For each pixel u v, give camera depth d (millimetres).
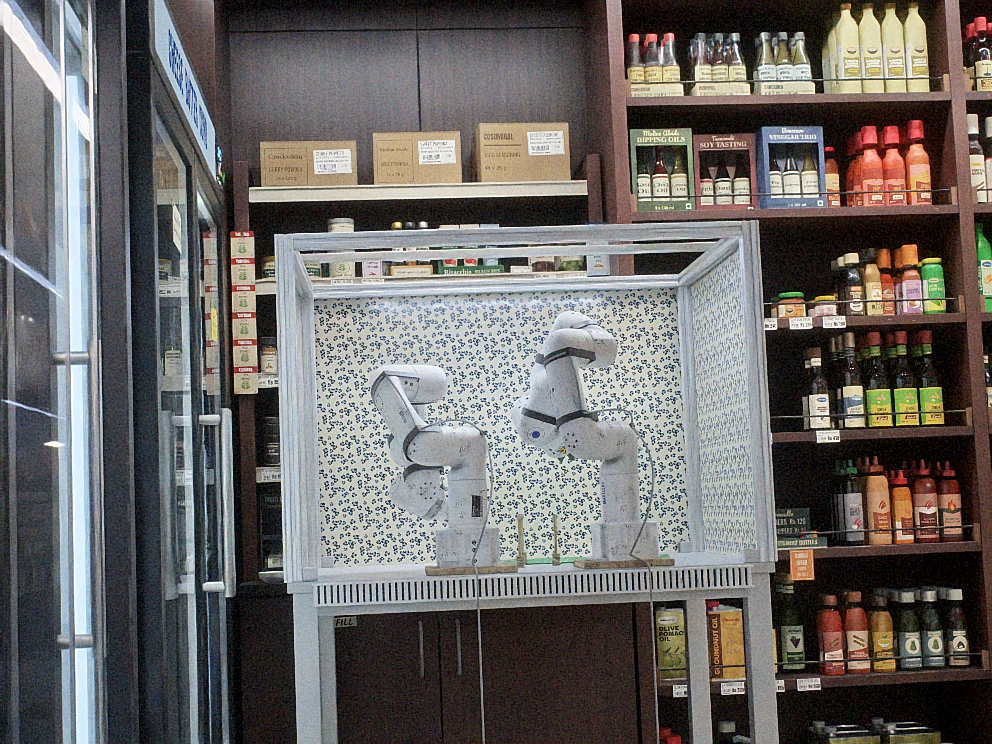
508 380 3743
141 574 2427
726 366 3384
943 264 4165
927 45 4229
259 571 4012
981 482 3981
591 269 4095
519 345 3753
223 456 3058
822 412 4003
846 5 4132
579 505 3726
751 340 3044
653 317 3780
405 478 3205
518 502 3717
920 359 4359
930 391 4036
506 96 4398
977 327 4019
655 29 4337
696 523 3716
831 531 3947
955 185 4064
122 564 1720
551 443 3306
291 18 4366
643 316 3778
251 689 3764
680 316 3755
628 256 3958
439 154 4129
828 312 4030
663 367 3769
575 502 3726
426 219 4332
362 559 3682
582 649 3841
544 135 4162
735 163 4184
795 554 3921
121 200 1758
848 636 3962
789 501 4344
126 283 1753
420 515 3264
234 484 4028
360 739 3775
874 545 3983
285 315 2996
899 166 4088
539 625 3838
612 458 3080
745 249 3060
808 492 4351
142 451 2445
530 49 4417
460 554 2997
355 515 3691
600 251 3382
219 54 3996
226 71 4204
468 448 3049
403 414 3047
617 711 3834
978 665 4014
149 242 2477
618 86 3998
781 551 3921
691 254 4387
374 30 4389
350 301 3738
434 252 3360
